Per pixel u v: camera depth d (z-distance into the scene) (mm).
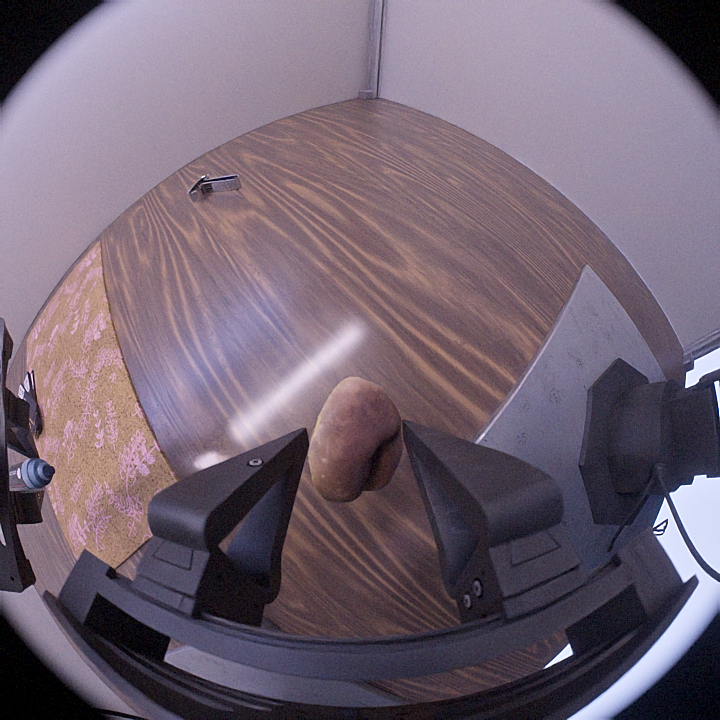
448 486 63
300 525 192
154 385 226
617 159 207
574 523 171
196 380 230
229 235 290
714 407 68
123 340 241
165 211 316
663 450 115
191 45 139
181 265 275
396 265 275
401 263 276
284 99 380
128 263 281
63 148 118
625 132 151
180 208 315
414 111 452
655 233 228
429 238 291
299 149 362
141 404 218
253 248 281
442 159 362
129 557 157
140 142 248
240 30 162
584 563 152
